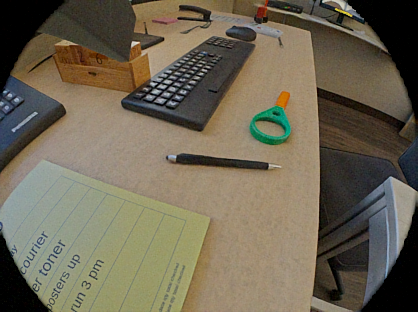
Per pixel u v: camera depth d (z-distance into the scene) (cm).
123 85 31.3
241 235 17.4
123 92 32.3
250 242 17.1
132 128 26.1
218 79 33.9
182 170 21.9
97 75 31.0
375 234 20.6
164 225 16.6
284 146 26.1
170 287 13.4
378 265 17.4
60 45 28.6
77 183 18.6
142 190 19.8
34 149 22.2
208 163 22.1
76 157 21.9
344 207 51.4
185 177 21.3
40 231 14.9
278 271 15.5
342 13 122.7
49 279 12.5
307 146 26.6
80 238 15.1
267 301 13.9
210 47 46.8
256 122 29.3
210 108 28.1
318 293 75.0
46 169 19.3
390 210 19.4
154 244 15.4
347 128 161.5
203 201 19.5
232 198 20.0
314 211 19.6
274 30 69.4
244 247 16.7
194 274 15.0
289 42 65.0
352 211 27.9
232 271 15.3
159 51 46.8
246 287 14.5
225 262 15.8
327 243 31.6
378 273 16.6
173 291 13.3
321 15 143.6
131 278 13.6
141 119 27.6
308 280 15.0
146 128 26.3
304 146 26.5
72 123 26.0
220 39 51.7
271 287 14.6
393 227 17.6
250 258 16.1
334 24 126.4
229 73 36.0
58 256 13.8
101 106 29.1
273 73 42.9
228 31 59.2
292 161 24.3
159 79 32.1
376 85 161.1
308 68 48.2
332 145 143.0
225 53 44.6
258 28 68.2
